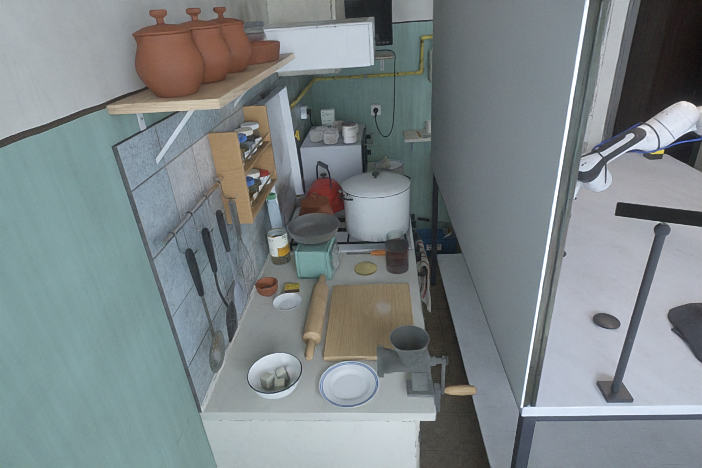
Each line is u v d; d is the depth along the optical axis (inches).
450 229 130.35
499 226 46.08
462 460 73.55
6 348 22.47
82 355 27.97
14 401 22.84
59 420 25.87
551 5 30.50
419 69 116.17
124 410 32.15
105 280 30.46
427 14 110.02
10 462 22.49
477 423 79.67
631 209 33.96
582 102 28.55
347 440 44.94
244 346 52.58
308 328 51.46
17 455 22.92
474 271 59.45
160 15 30.36
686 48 162.95
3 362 22.27
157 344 36.96
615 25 105.83
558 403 41.52
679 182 84.56
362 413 42.95
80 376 27.73
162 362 37.68
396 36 112.79
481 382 76.53
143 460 34.38
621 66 186.11
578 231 70.33
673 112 58.90
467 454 74.44
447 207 80.79
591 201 79.74
